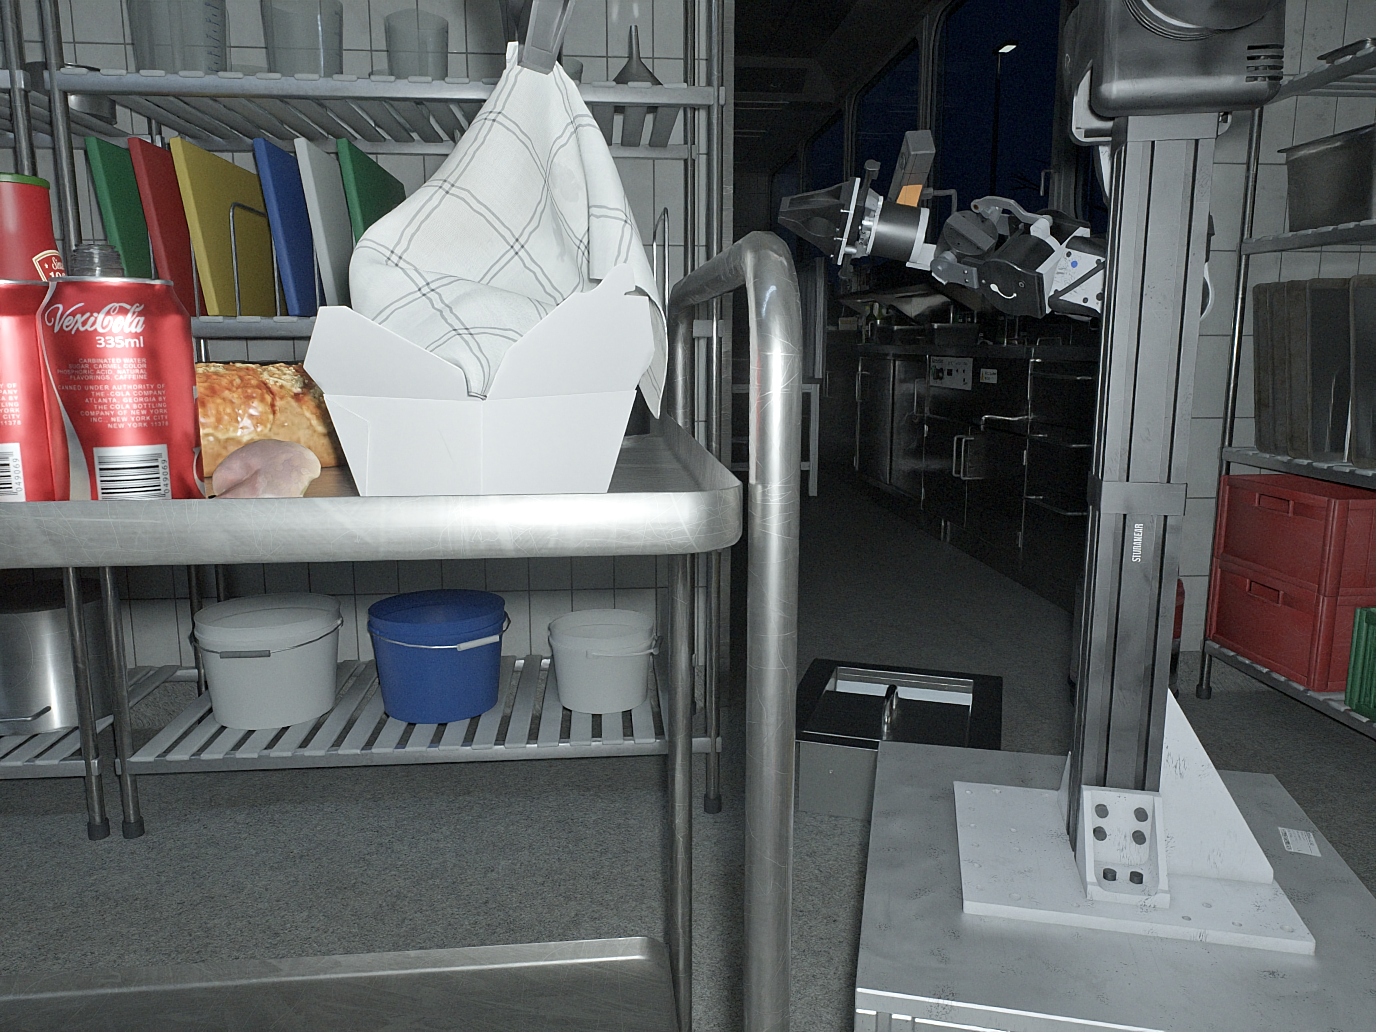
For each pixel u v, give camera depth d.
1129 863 0.814
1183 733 0.795
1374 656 2.038
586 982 1.035
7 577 2.297
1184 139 0.725
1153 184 0.734
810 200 1.029
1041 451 3.301
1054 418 3.202
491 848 1.809
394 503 0.433
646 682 2.093
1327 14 2.358
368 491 0.545
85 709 1.800
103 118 2.003
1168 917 0.753
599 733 2.340
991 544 4.043
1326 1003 0.670
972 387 3.904
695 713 2.459
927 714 2.015
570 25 2.208
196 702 2.096
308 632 1.950
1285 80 2.216
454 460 0.497
